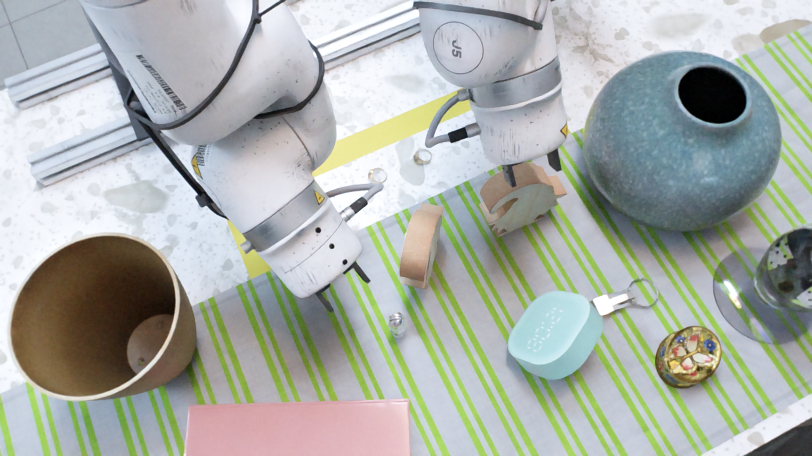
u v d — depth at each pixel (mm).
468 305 711
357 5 870
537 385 678
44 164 756
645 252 729
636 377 678
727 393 670
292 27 456
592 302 702
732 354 685
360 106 811
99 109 818
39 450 665
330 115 522
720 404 666
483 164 777
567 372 616
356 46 816
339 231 547
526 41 454
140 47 384
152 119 447
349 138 794
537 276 722
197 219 758
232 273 732
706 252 728
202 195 544
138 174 782
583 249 732
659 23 847
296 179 522
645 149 632
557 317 647
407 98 813
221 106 435
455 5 417
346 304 715
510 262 729
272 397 679
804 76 811
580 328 615
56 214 765
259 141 507
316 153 534
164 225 756
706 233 736
